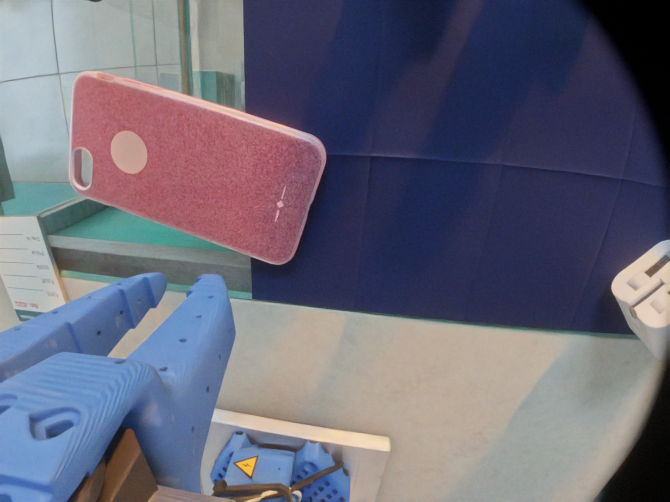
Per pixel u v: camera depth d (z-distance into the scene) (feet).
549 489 0.796
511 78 0.460
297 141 0.527
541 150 0.491
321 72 0.509
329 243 0.623
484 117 0.490
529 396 0.683
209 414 0.229
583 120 0.459
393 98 0.505
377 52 0.483
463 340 0.657
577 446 0.718
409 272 0.617
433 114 0.503
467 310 0.626
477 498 0.852
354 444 0.782
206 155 0.565
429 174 0.541
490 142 0.503
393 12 0.456
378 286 0.641
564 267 0.556
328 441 0.791
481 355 0.663
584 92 0.442
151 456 0.166
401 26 0.462
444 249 0.587
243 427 0.824
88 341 0.285
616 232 0.512
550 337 0.618
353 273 0.639
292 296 0.686
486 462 0.787
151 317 0.787
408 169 0.544
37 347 0.239
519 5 0.416
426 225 0.576
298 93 0.528
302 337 0.727
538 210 0.528
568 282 0.565
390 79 0.495
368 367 0.728
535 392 0.676
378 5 0.456
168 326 0.252
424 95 0.495
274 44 0.504
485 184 0.530
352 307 0.670
